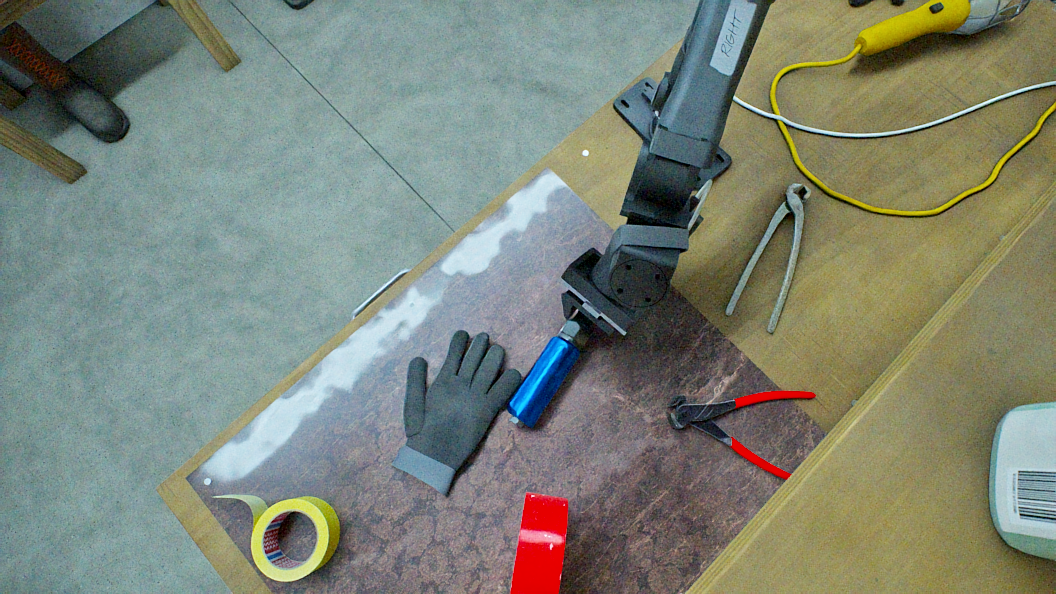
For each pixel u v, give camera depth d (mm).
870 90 865
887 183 825
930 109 857
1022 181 826
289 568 651
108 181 1805
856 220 809
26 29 1772
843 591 275
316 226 1768
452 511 705
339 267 1734
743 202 816
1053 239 322
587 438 729
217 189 1799
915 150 839
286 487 712
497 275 785
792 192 803
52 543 1529
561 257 792
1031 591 275
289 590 681
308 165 1822
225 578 686
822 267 791
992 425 295
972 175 828
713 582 276
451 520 703
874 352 760
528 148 1841
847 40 888
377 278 1725
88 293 1709
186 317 1691
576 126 1862
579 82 1906
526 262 790
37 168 1815
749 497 711
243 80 1902
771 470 710
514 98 1889
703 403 741
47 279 1720
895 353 760
